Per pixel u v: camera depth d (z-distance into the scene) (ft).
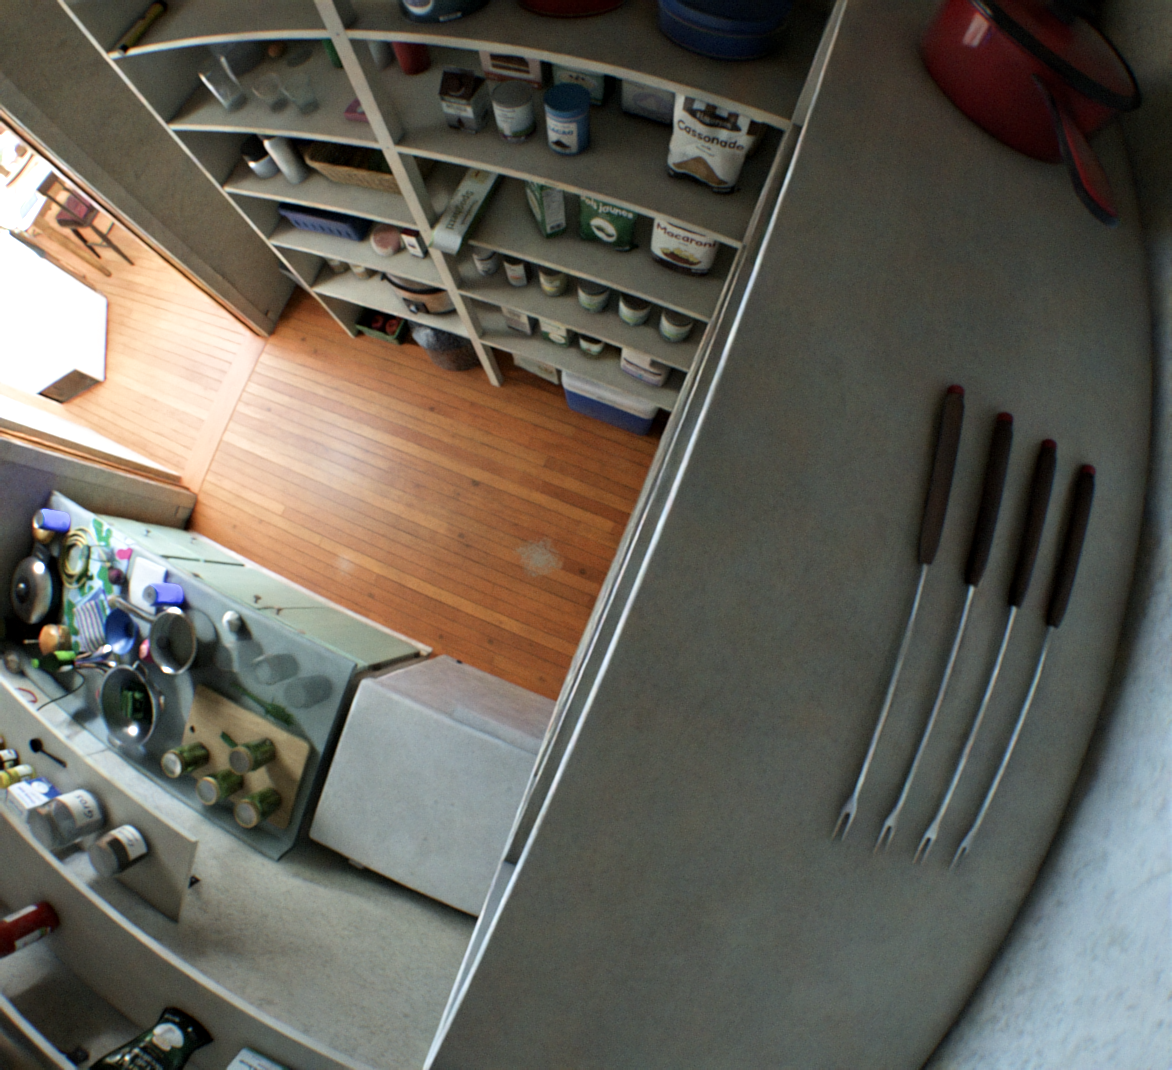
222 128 3.194
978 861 0.782
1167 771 0.593
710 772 0.811
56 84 2.630
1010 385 0.859
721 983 0.774
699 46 1.973
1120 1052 0.364
